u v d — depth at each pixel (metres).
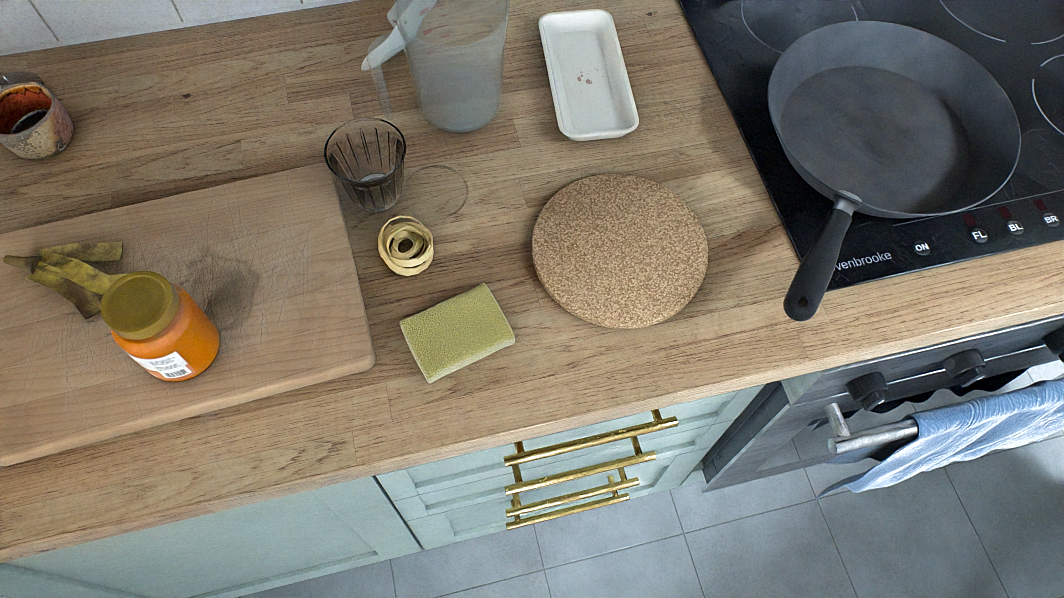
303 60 0.936
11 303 0.752
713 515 1.588
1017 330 0.850
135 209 0.805
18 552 0.684
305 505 0.959
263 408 0.731
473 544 1.550
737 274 0.810
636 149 0.884
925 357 0.856
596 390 0.747
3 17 0.890
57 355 0.728
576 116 0.898
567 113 0.898
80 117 0.888
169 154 0.866
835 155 0.873
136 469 0.701
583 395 0.744
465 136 0.887
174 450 0.710
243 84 0.916
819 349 0.772
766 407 1.008
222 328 0.744
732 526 1.578
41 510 0.683
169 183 0.848
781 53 0.951
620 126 0.891
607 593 1.513
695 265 0.799
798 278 0.713
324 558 1.280
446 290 0.794
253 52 0.940
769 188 0.856
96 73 0.919
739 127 0.896
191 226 0.797
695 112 0.911
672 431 1.053
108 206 0.832
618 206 0.831
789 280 0.808
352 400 0.736
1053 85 0.937
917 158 0.874
